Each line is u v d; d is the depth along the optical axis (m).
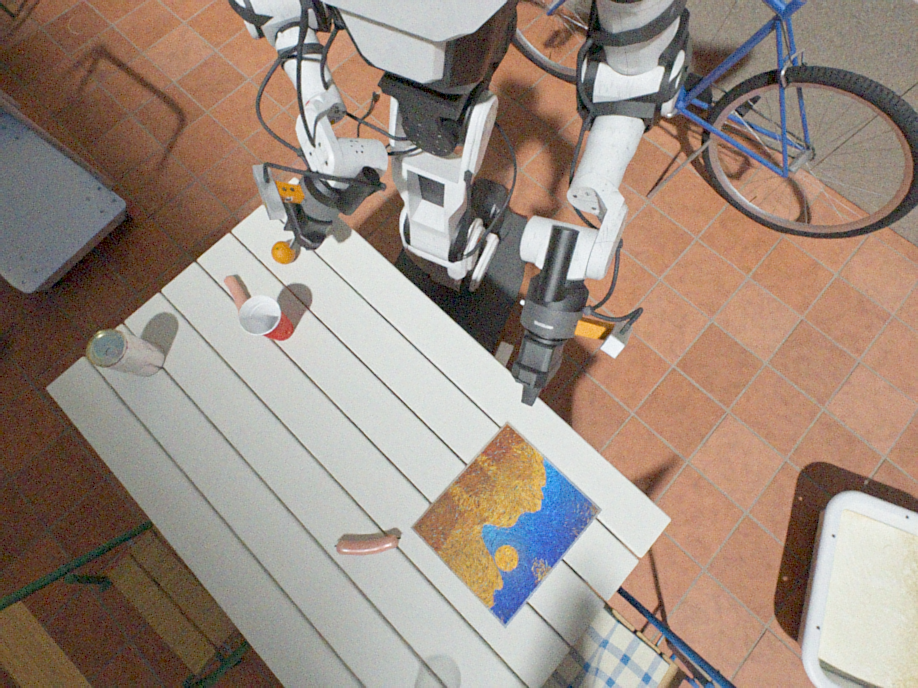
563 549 0.804
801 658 1.380
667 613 1.416
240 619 0.785
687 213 1.779
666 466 1.532
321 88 0.684
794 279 1.700
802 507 1.491
